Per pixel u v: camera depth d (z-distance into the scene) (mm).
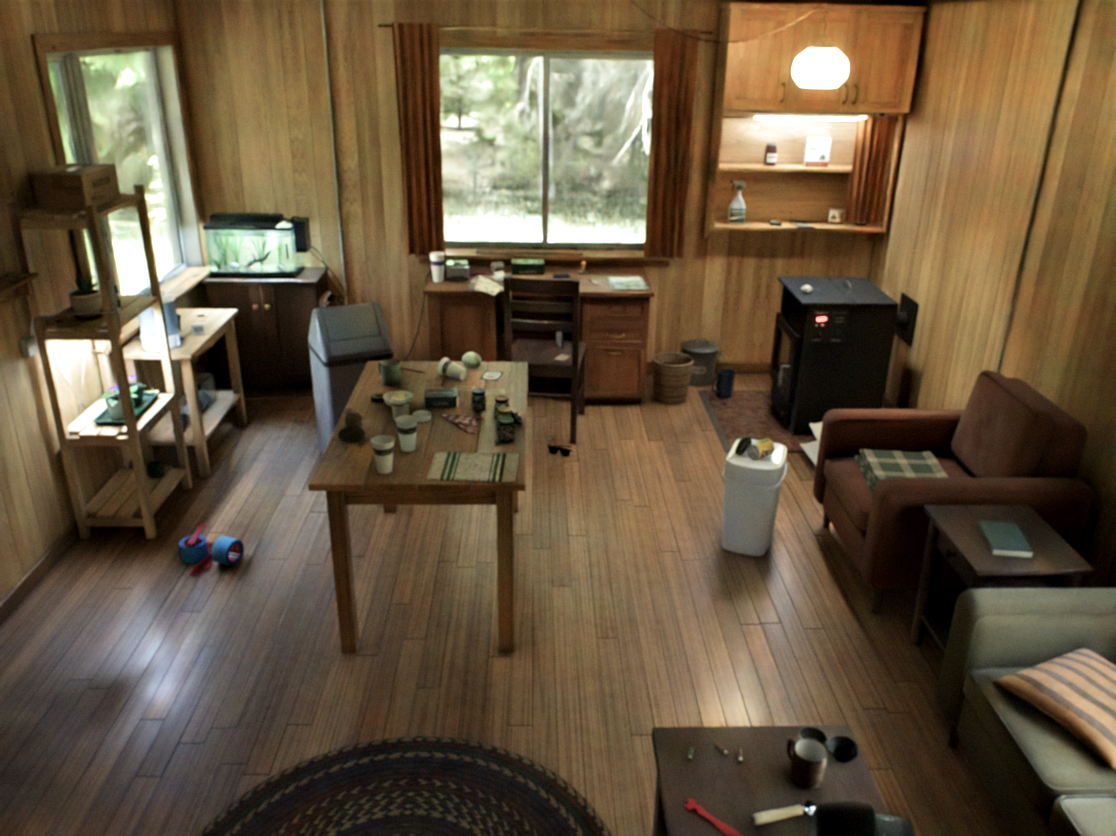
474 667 3441
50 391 3933
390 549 4193
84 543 4188
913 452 4090
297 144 5697
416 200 5763
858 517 3769
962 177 4833
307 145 5701
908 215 5528
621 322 5581
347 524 3314
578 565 4103
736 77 5353
